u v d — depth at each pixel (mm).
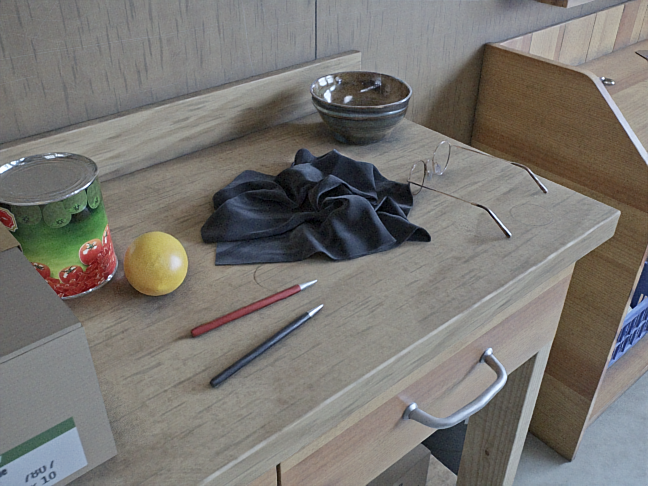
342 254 709
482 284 672
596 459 1542
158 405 533
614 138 1153
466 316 640
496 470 1084
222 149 929
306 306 640
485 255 715
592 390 1402
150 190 829
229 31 896
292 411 529
